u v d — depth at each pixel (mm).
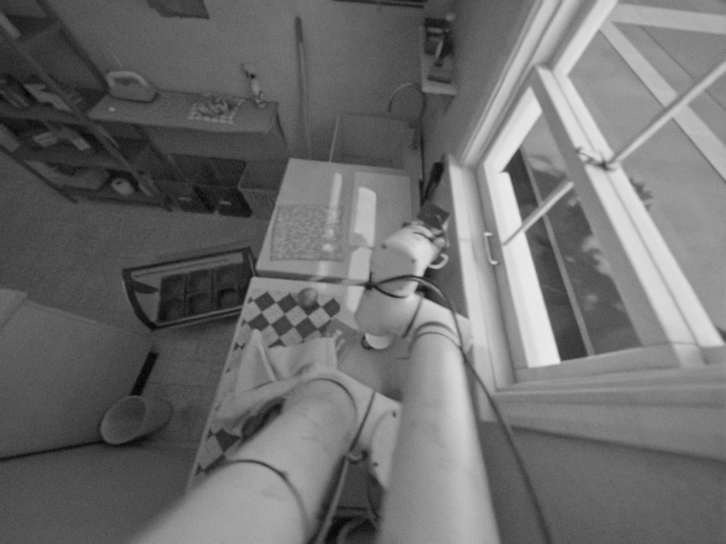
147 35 1430
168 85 1661
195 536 147
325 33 1364
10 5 1358
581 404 359
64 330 1166
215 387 1683
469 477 200
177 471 1049
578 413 359
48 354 1113
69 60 1573
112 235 2168
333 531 623
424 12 1263
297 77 1563
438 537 157
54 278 1961
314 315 945
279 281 1001
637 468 292
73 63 1586
